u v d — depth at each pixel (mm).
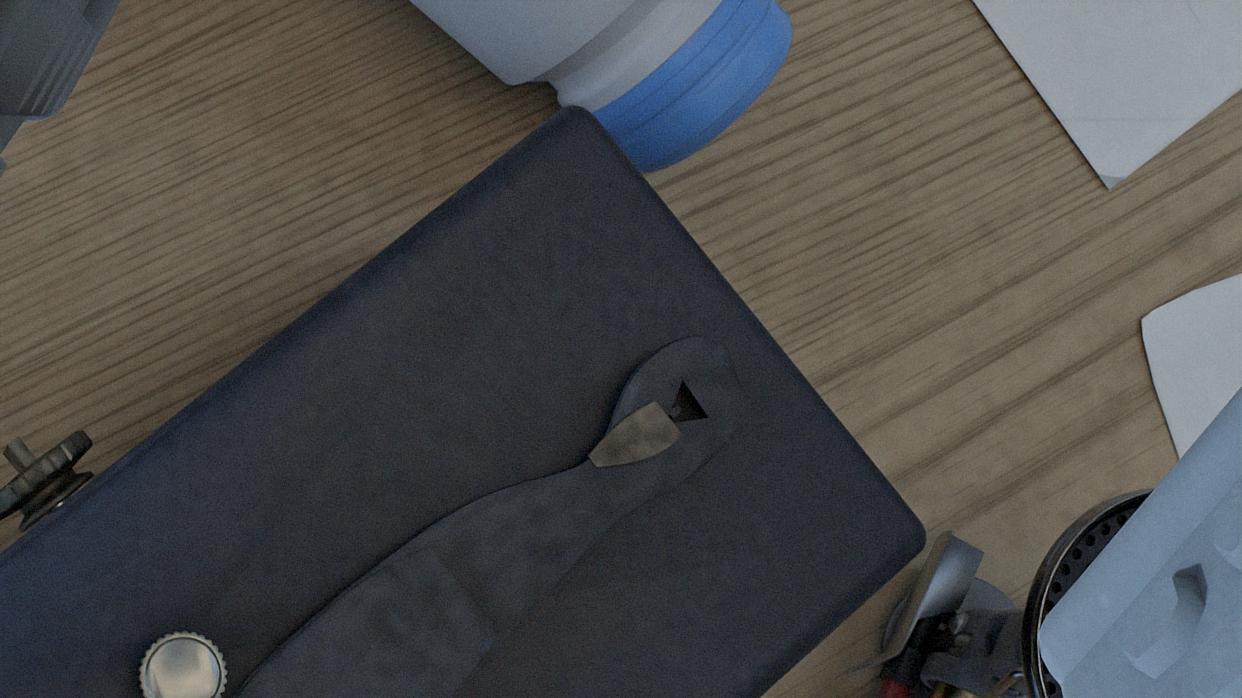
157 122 428
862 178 457
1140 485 461
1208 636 69
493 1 405
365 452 325
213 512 319
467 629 320
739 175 452
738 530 335
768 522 336
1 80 50
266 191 431
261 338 427
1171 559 73
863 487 340
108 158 425
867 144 459
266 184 431
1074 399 461
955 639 429
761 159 453
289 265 430
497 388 330
